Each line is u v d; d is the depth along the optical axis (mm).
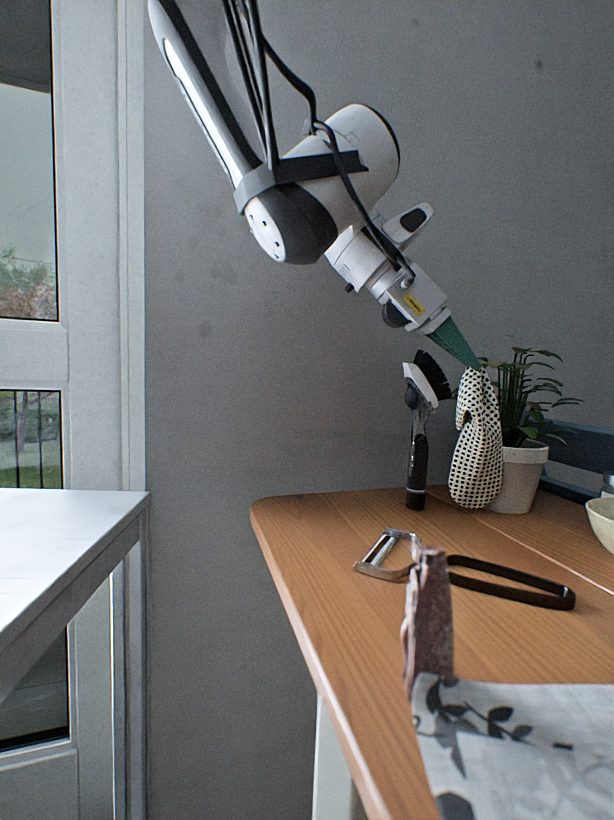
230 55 541
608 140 761
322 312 624
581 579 396
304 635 302
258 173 355
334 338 635
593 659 285
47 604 312
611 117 756
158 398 563
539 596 345
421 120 638
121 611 524
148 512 540
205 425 587
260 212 379
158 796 632
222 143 368
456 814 181
